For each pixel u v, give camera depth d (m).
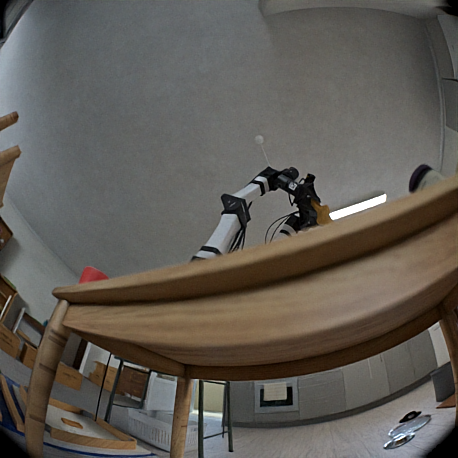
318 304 0.179
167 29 1.145
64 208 2.605
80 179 2.240
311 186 0.731
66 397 0.812
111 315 0.297
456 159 1.194
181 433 0.457
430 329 1.204
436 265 0.123
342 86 1.398
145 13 0.984
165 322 0.244
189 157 2.043
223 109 1.699
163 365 0.637
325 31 1.045
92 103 1.587
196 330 0.217
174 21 1.090
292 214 0.934
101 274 0.467
